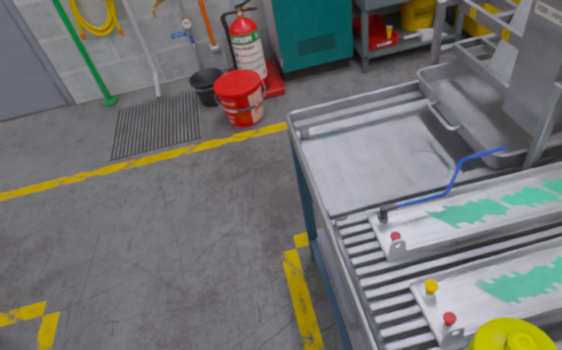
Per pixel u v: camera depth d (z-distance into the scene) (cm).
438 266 73.1
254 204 202.4
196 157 236.7
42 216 220.4
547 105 76.3
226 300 166.0
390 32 269.3
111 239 200.3
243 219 196.3
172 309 166.8
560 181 80.8
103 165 245.1
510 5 98.0
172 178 226.5
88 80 295.2
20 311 177.7
